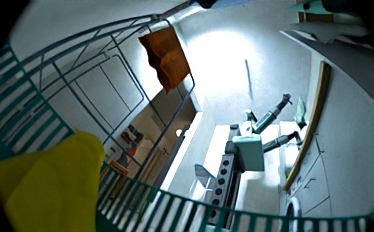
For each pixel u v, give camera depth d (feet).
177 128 12.787
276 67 5.775
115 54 2.948
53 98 1.876
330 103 1.397
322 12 1.119
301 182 2.681
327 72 1.300
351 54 1.050
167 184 5.338
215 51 6.476
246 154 4.197
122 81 3.426
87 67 2.485
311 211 1.704
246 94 7.674
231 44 5.891
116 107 3.298
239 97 8.021
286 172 4.683
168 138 14.769
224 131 9.828
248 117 5.780
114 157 8.630
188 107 10.277
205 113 8.684
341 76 1.014
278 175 5.900
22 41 0.486
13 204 0.179
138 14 1.954
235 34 5.443
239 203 5.752
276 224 4.305
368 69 0.720
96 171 0.661
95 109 2.766
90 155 0.676
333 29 1.076
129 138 9.795
